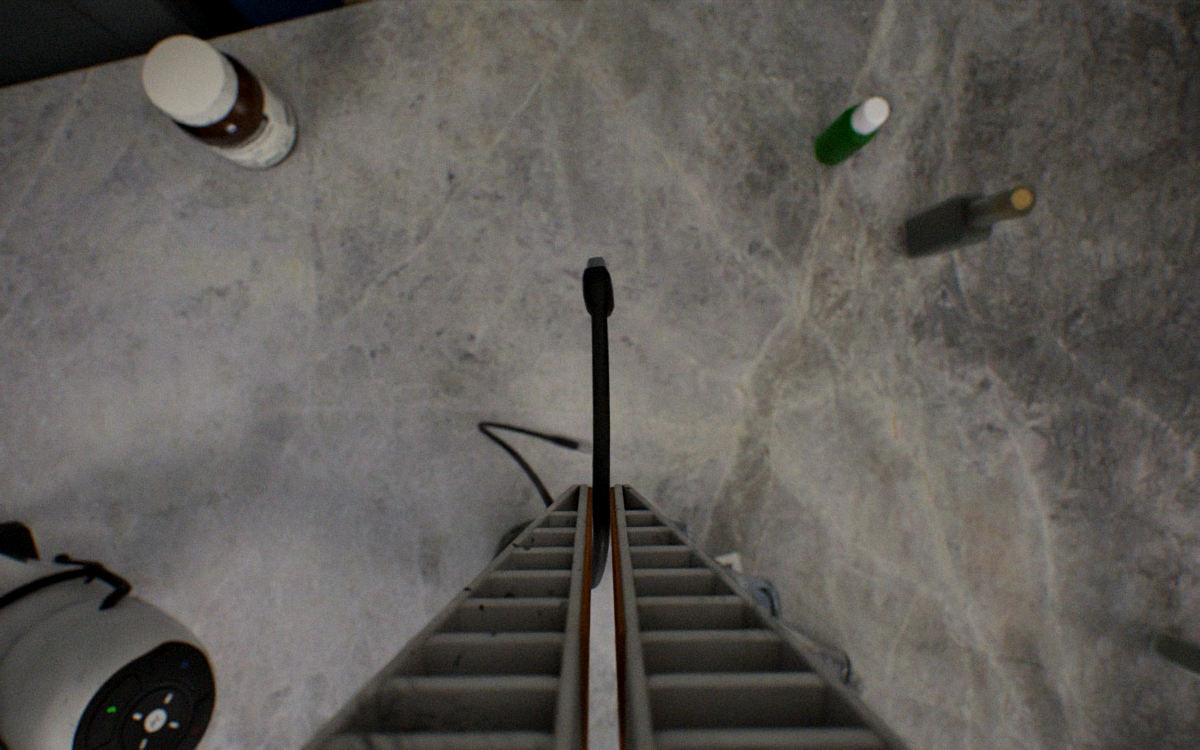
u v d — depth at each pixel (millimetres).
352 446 542
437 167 544
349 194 541
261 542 540
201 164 535
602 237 550
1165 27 571
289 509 540
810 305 558
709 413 555
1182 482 574
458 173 545
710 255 554
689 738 67
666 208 552
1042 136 566
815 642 561
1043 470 568
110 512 534
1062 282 568
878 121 473
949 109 563
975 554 566
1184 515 574
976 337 565
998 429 566
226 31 743
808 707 77
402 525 545
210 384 537
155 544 536
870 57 559
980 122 564
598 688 553
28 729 298
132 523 535
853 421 561
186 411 536
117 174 533
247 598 539
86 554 534
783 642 86
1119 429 571
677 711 77
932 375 564
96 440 533
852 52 559
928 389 563
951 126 563
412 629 546
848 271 560
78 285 532
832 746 66
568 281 549
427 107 543
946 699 566
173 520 536
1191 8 571
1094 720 572
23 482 531
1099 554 571
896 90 560
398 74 542
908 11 560
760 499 558
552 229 548
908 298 562
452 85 544
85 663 309
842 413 560
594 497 155
